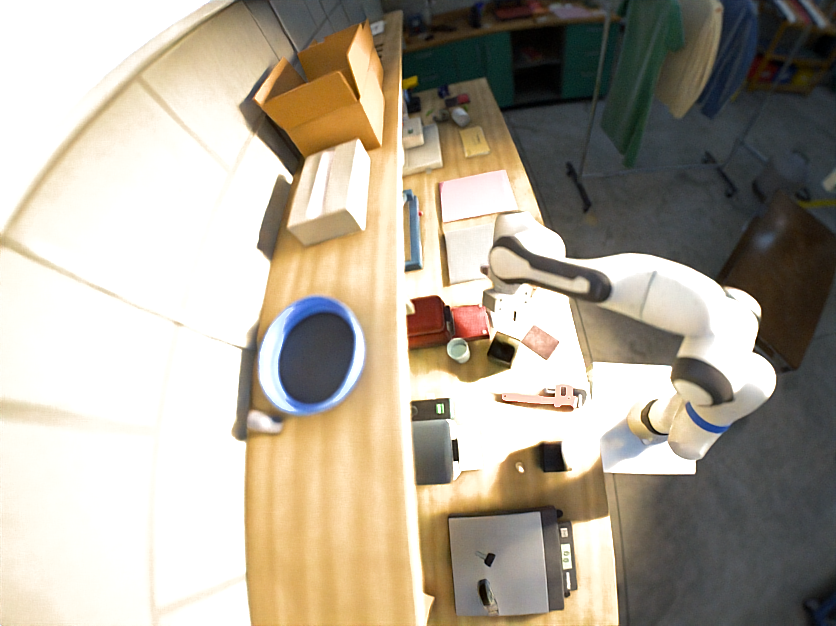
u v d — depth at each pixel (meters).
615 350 1.628
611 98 1.499
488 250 1.023
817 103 1.906
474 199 1.128
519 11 1.899
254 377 0.440
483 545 0.652
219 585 0.271
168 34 0.241
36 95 0.115
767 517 1.008
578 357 0.831
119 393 0.230
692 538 1.112
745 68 0.839
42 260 0.161
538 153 2.367
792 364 0.954
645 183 2.014
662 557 1.121
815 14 0.563
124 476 0.212
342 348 0.417
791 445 1.102
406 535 0.306
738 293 0.356
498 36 1.945
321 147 0.571
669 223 1.840
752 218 1.524
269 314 0.483
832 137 1.701
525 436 0.784
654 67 1.036
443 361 0.924
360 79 0.482
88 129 0.196
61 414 0.166
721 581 0.960
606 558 0.600
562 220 2.050
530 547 0.625
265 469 0.375
